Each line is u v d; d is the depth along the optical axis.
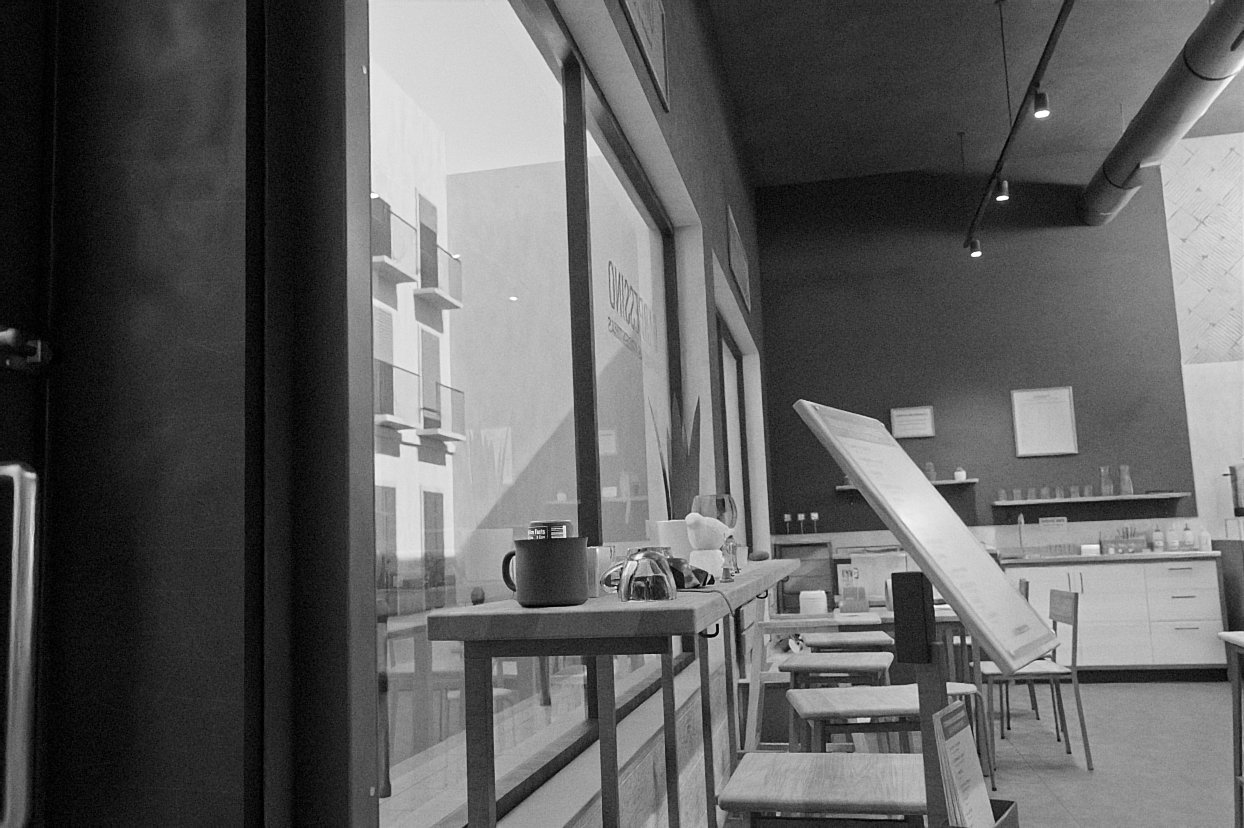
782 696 4.866
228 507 0.931
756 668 4.418
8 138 0.964
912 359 8.465
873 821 1.461
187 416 0.950
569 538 1.346
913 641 1.070
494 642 1.364
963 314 8.417
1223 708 6.201
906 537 0.978
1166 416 7.999
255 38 0.999
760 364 8.149
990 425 8.275
